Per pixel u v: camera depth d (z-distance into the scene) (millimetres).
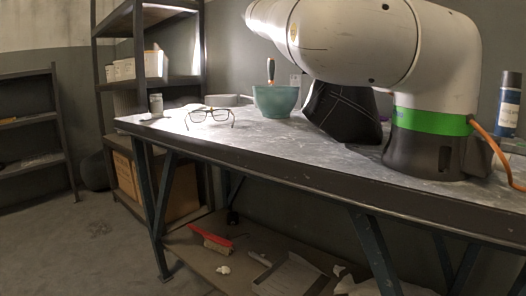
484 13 560
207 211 1716
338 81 277
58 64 2005
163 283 1183
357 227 413
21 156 1869
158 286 1161
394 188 306
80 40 2119
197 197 1718
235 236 1215
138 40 1111
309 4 242
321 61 251
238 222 1329
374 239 396
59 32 1930
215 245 1109
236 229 1284
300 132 612
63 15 1911
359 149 462
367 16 222
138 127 794
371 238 399
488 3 540
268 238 1205
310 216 1222
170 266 1319
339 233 1130
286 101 776
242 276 951
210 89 1496
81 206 1936
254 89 800
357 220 411
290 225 1325
